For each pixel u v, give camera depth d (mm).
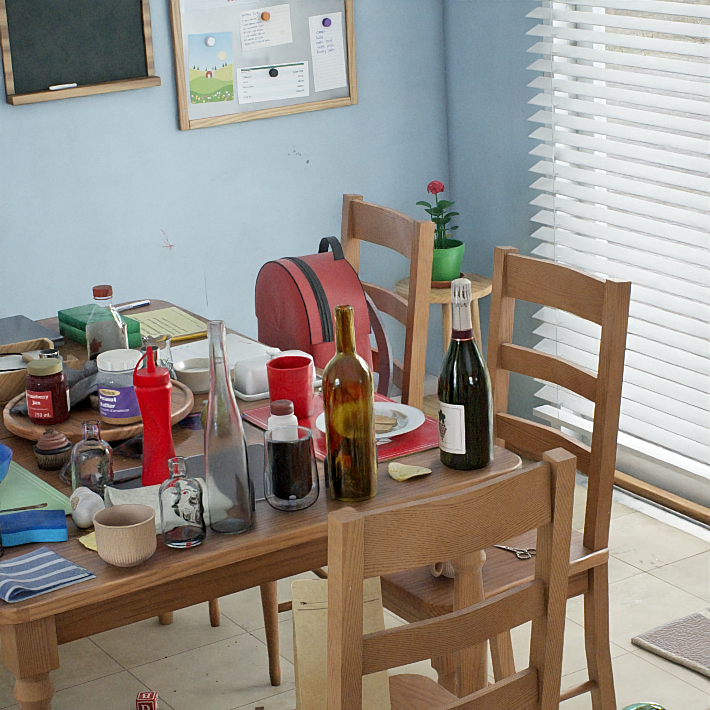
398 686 2930
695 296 4349
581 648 4028
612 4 4399
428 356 5360
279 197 4970
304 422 3249
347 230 4116
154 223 4786
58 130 4585
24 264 4617
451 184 5250
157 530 2804
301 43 4889
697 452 4467
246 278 4972
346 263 3897
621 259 4550
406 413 3218
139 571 2666
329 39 4931
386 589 3331
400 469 2989
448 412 2964
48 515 2817
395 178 5158
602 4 4424
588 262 4688
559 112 4788
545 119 4709
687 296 4364
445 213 5278
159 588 2767
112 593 2638
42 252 4636
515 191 4996
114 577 2650
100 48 4590
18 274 4614
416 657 2415
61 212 4639
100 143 4654
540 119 4722
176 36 4681
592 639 3461
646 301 4499
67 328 3850
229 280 4945
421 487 2930
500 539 2419
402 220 3915
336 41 4944
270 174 4939
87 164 4648
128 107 4673
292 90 4905
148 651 4122
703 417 4434
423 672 3957
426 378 5320
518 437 3600
